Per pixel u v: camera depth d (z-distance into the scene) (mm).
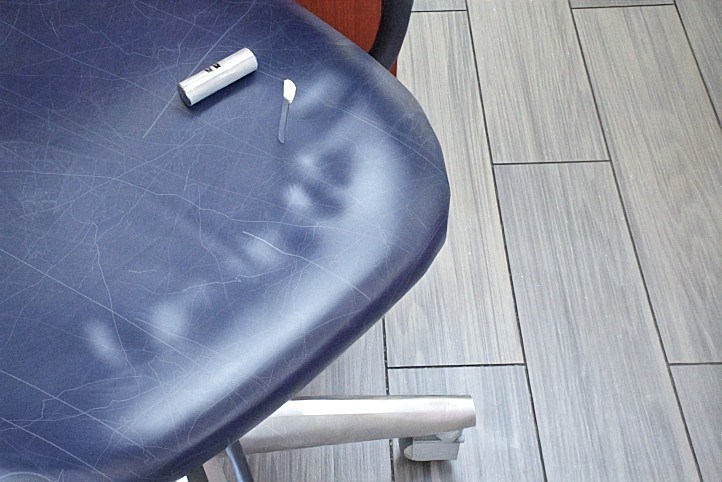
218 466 831
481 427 991
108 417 449
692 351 1051
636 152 1238
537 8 1421
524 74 1332
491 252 1135
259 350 477
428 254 528
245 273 501
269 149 550
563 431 989
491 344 1054
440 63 1346
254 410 470
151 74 587
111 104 573
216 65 569
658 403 1010
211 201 530
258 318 485
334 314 494
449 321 1073
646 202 1185
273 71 587
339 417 864
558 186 1201
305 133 556
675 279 1111
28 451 440
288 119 564
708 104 1293
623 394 1017
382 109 571
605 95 1305
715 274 1116
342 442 882
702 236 1151
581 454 973
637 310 1084
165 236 515
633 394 1017
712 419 1000
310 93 576
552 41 1375
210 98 574
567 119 1276
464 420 895
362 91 579
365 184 534
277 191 531
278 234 515
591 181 1206
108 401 453
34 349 467
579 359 1043
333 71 588
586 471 962
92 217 522
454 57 1354
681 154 1235
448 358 1043
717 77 1325
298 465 964
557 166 1223
